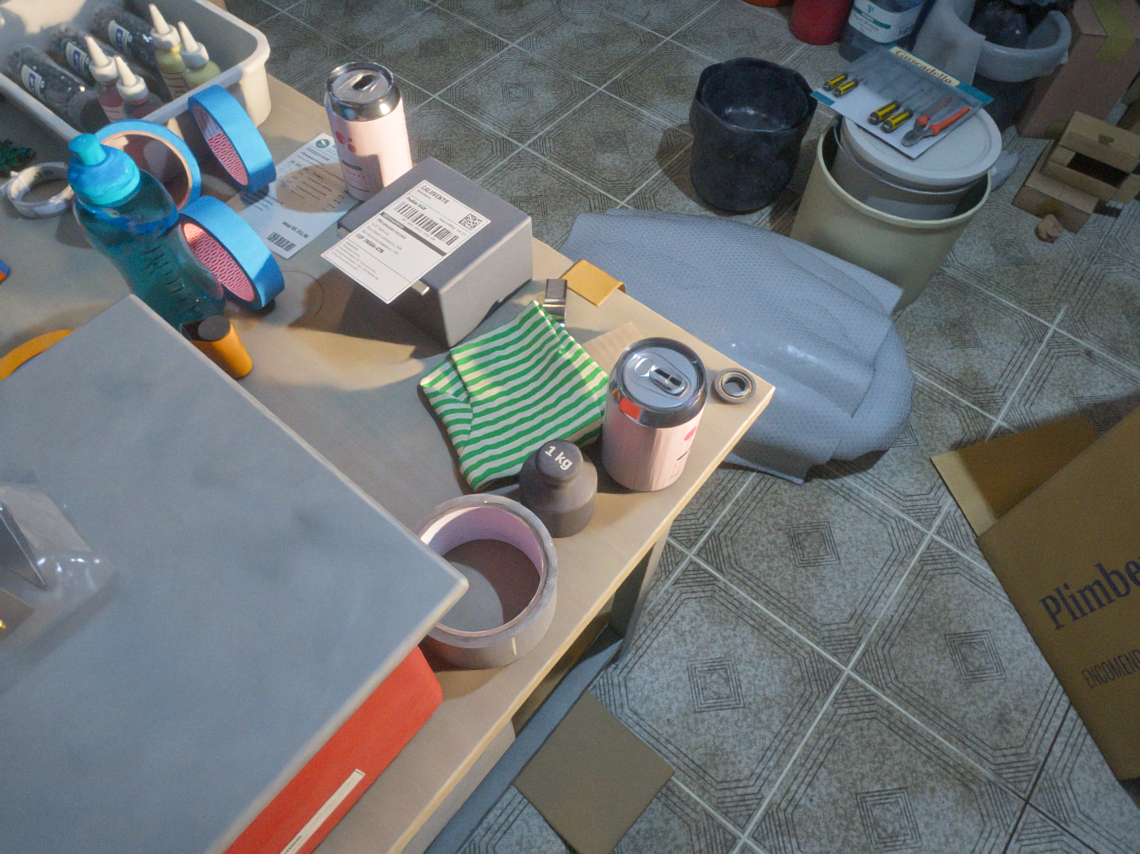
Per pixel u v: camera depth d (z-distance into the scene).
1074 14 1.831
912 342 1.661
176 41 0.723
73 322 0.641
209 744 0.278
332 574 0.314
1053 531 1.213
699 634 1.313
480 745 0.473
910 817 1.166
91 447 0.343
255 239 0.585
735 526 1.422
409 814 0.450
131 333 0.378
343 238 0.595
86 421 0.350
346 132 0.645
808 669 1.285
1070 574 1.198
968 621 1.333
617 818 1.140
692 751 1.213
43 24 0.801
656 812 1.165
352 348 0.632
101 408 0.354
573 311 0.657
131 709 0.284
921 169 1.413
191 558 0.316
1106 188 1.798
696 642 1.306
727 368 0.619
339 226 0.605
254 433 0.348
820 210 1.576
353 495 0.333
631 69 2.166
